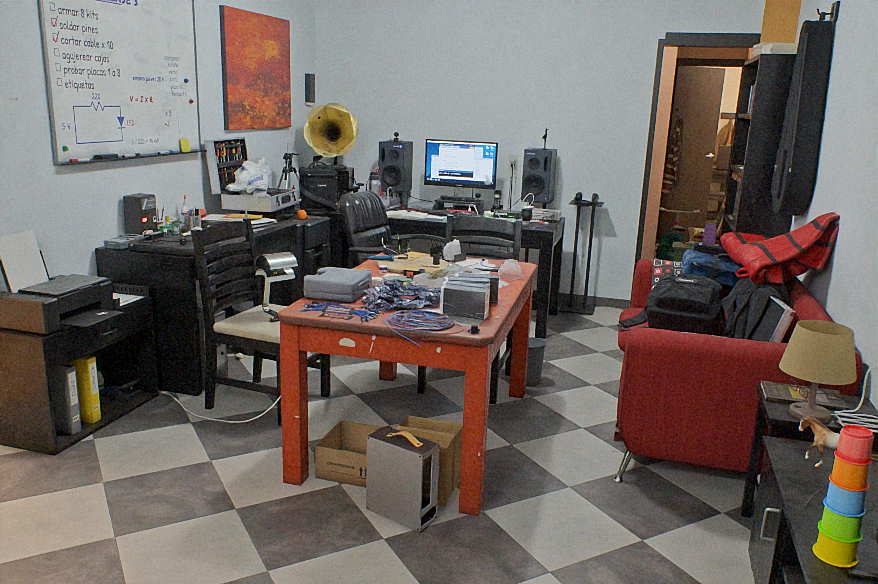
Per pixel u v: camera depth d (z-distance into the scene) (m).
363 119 6.098
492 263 3.872
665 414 3.032
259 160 4.789
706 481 3.198
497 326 2.795
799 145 3.997
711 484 3.174
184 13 4.354
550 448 3.450
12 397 3.195
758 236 3.933
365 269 3.584
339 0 5.912
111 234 3.971
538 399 4.013
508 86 5.710
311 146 5.652
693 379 2.952
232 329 3.548
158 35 4.150
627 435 3.106
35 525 2.698
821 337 2.405
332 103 5.626
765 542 2.324
